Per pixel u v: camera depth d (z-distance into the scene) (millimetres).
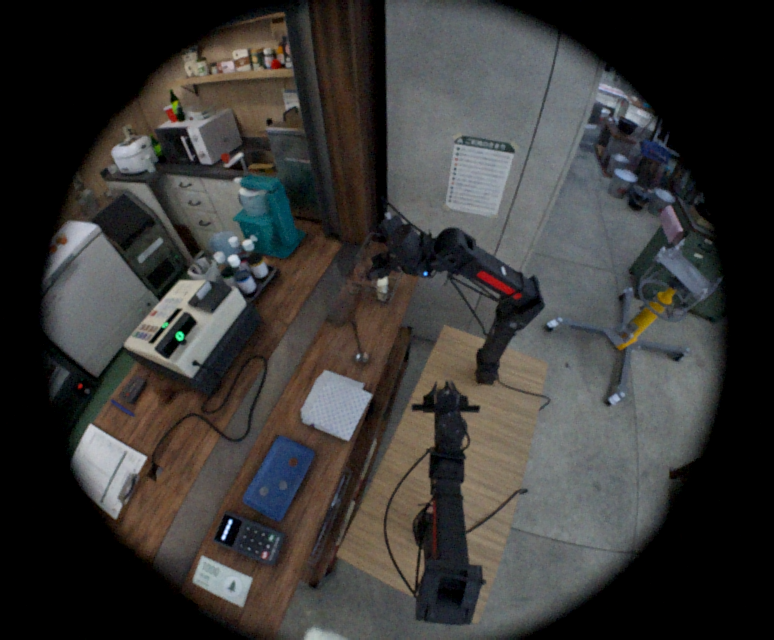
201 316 896
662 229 2074
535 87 796
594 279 2452
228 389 951
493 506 788
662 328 2137
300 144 1150
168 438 852
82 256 1625
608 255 2637
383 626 1189
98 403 1840
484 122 929
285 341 1055
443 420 638
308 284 1221
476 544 734
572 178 3493
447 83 872
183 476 788
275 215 1198
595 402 1812
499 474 838
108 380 1948
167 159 2046
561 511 1459
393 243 579
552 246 2705
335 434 848
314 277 1244
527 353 2039
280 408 910
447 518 497
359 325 1091
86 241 1622
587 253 2650
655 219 3023
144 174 1926
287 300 1171
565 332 2135
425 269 622
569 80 744
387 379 1508
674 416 1718
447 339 1117
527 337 2117
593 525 1401
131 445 834
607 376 1916
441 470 612
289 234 1292
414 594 448
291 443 840
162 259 2309
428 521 648
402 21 763
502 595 1247
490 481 828
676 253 1549
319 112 975
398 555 725
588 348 2050
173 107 1693
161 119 2139
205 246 2568
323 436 859
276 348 1039
